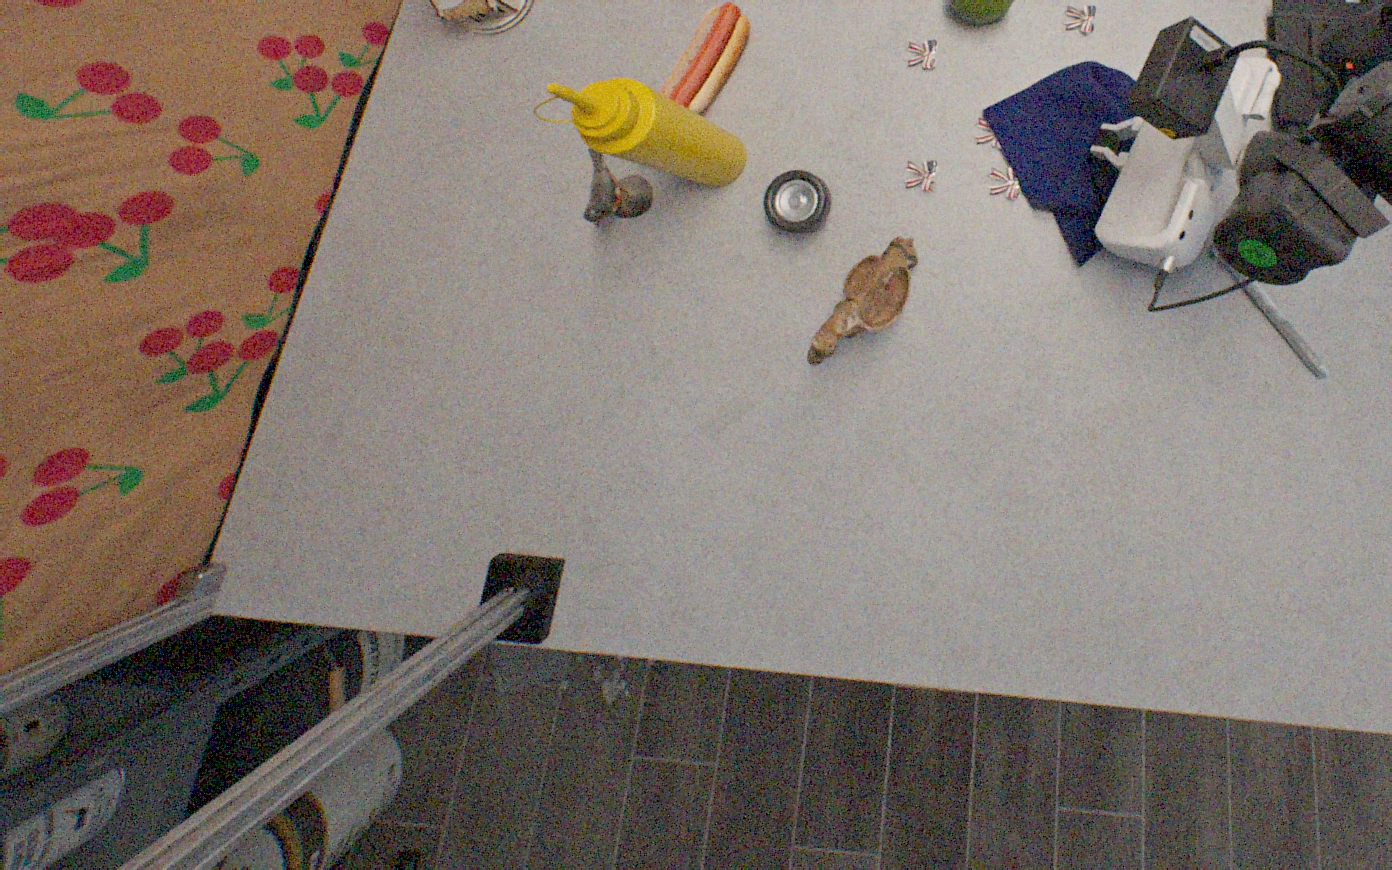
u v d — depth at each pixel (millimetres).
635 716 1065
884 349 495
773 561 458
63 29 366
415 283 508
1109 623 448
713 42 524
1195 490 470
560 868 1013
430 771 1045
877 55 559
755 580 455
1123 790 1040
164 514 430
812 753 1053
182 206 427
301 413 483
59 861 652
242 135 460
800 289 507
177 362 432
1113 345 496
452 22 566
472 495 468
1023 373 491
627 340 497
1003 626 447
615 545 460
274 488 469
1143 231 413
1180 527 464
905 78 553
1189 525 464
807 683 1078
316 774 297
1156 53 347
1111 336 498
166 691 690
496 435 479
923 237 518
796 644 444
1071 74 527
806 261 513
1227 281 509
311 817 908
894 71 555
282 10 476
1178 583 454
